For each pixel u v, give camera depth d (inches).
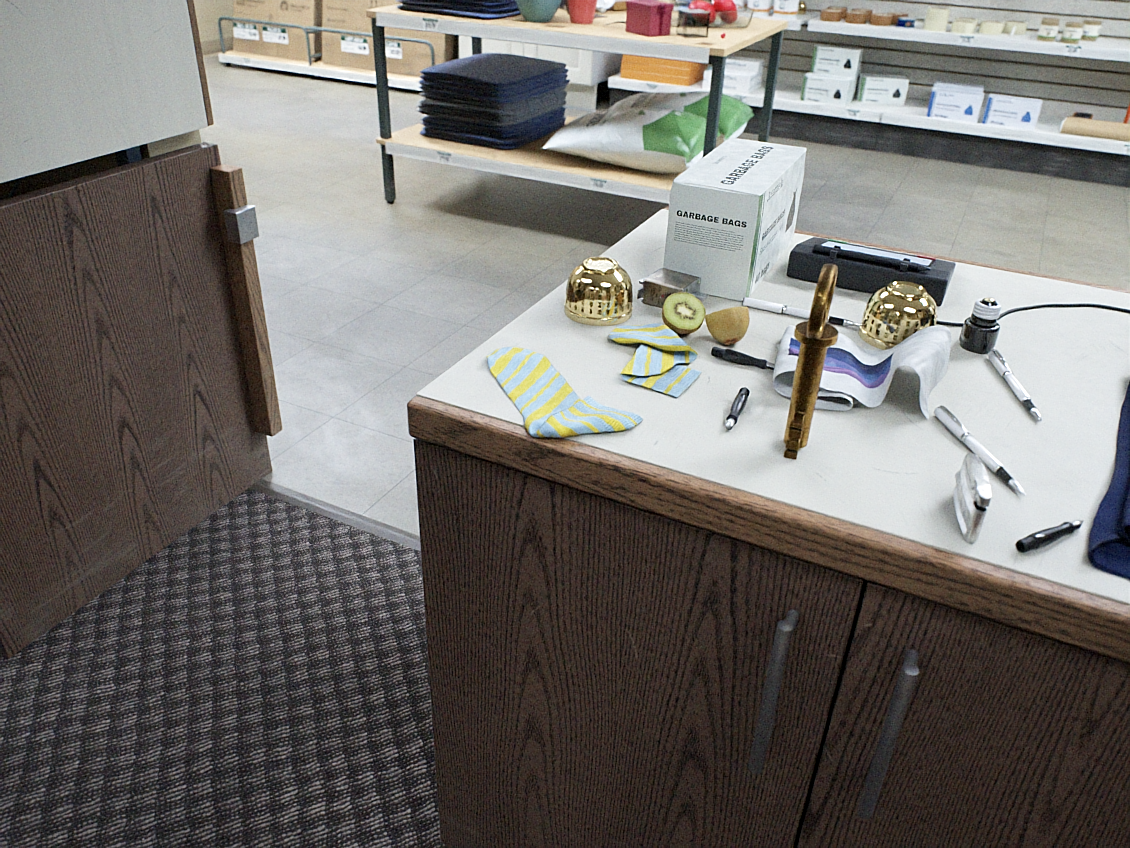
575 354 35.63
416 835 50.43
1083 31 164.56
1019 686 26.35
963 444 30.76
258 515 74.61
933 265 42.08
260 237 129.50
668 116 122.01
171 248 63.87
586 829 39.44
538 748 38.32
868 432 31.25
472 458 32.21
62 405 59.22
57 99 53.73
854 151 180.26
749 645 30.33
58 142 54.48
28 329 55.69
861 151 180.42
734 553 28.84
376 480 79.33
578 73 198.39
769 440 30.62
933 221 144.46
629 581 31.48
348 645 62.51
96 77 55.60
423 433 32.40
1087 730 26.00
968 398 33.52
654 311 39.35
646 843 37.94
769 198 39.54
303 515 74.78
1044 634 24.98
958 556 25.64
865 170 168.69
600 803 38.12
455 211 141.77
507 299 113.44
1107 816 27.02
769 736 30.82
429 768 54.19
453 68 136.98
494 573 34.48
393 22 127.78
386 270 120.37
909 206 150.77
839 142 183.14
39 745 54.77
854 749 30.33
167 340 65.67
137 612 64.64
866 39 185.56
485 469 32.15
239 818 51.00
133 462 65.74
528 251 127.88
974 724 27.67
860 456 29.93
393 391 92.81
